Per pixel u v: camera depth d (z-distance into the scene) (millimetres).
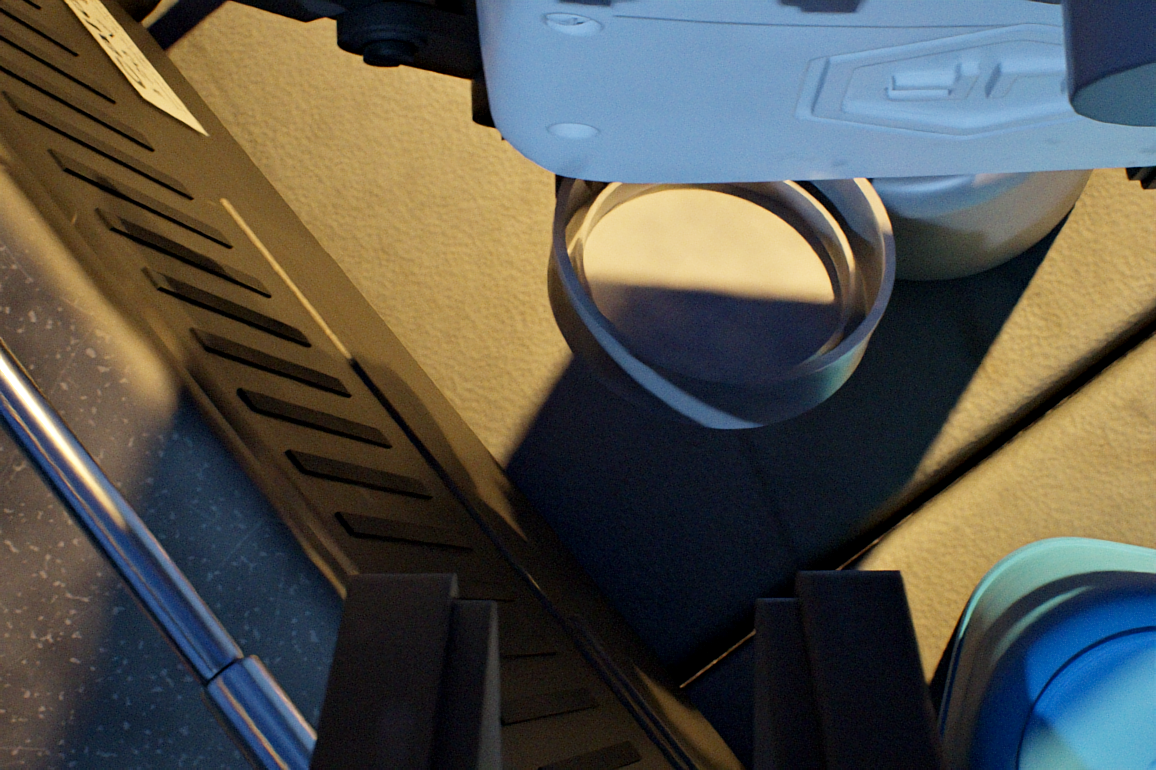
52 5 389
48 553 272
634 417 456
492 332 461
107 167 329
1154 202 444
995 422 447
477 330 462
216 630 240
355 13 305
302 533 273
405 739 114
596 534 455
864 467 448
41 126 311
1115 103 177
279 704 238
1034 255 447
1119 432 442
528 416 459
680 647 451
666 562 453
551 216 462
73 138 322
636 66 255
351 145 469
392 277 465
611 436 456
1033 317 446
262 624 268
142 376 273
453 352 462
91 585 271
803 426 451
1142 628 342
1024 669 345
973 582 444
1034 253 447
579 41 249
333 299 411
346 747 113
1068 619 345
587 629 381
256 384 309
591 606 410
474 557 354
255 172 451
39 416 244
